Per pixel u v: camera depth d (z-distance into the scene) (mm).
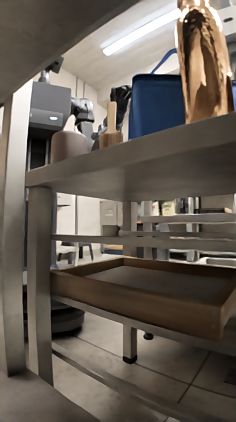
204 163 291
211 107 254
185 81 280
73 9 214
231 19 577
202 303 277
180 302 290
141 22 2316
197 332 272
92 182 420
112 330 938
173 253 3322
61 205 2368
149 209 897
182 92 291
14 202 369
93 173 347
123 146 300
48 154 1144
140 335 891
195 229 1389
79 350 769
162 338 861
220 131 221
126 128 4059
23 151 386
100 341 840
